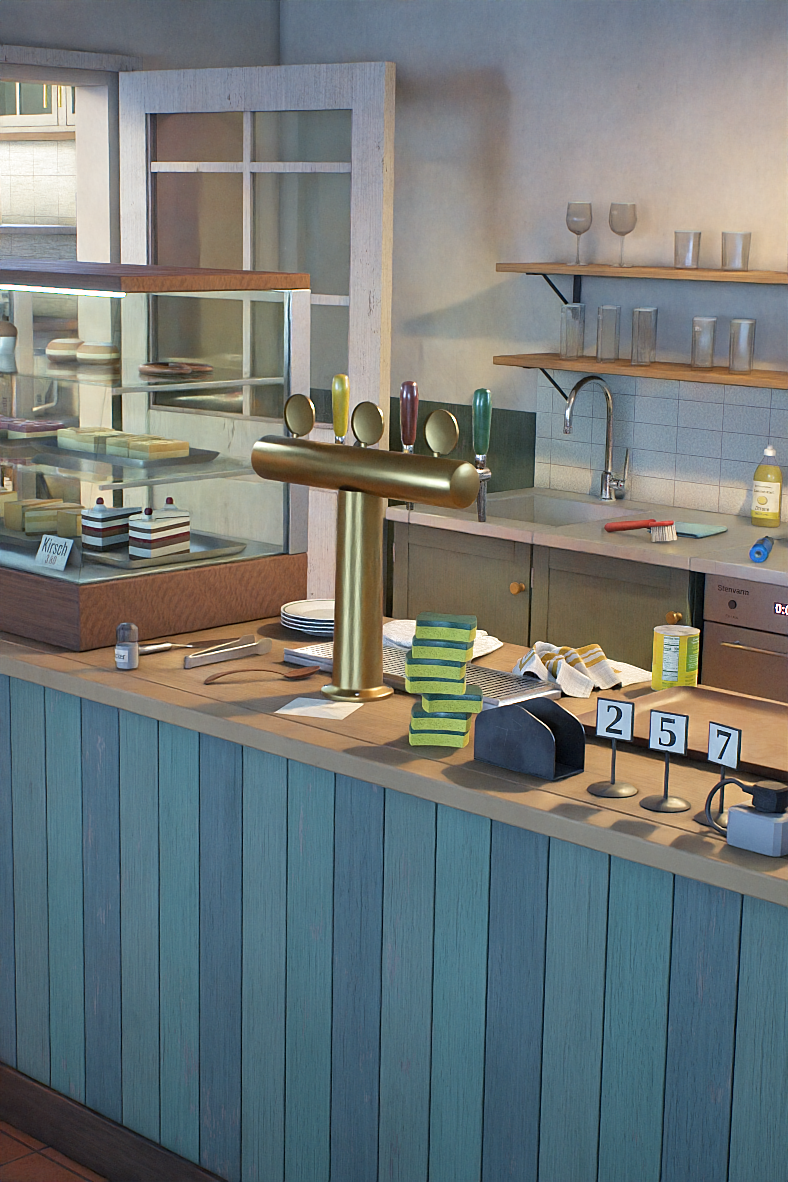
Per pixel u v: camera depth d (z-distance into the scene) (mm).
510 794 2698
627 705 2688
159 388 3553
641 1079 2635
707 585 4759
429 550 5353
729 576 4649
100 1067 3507
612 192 5540
